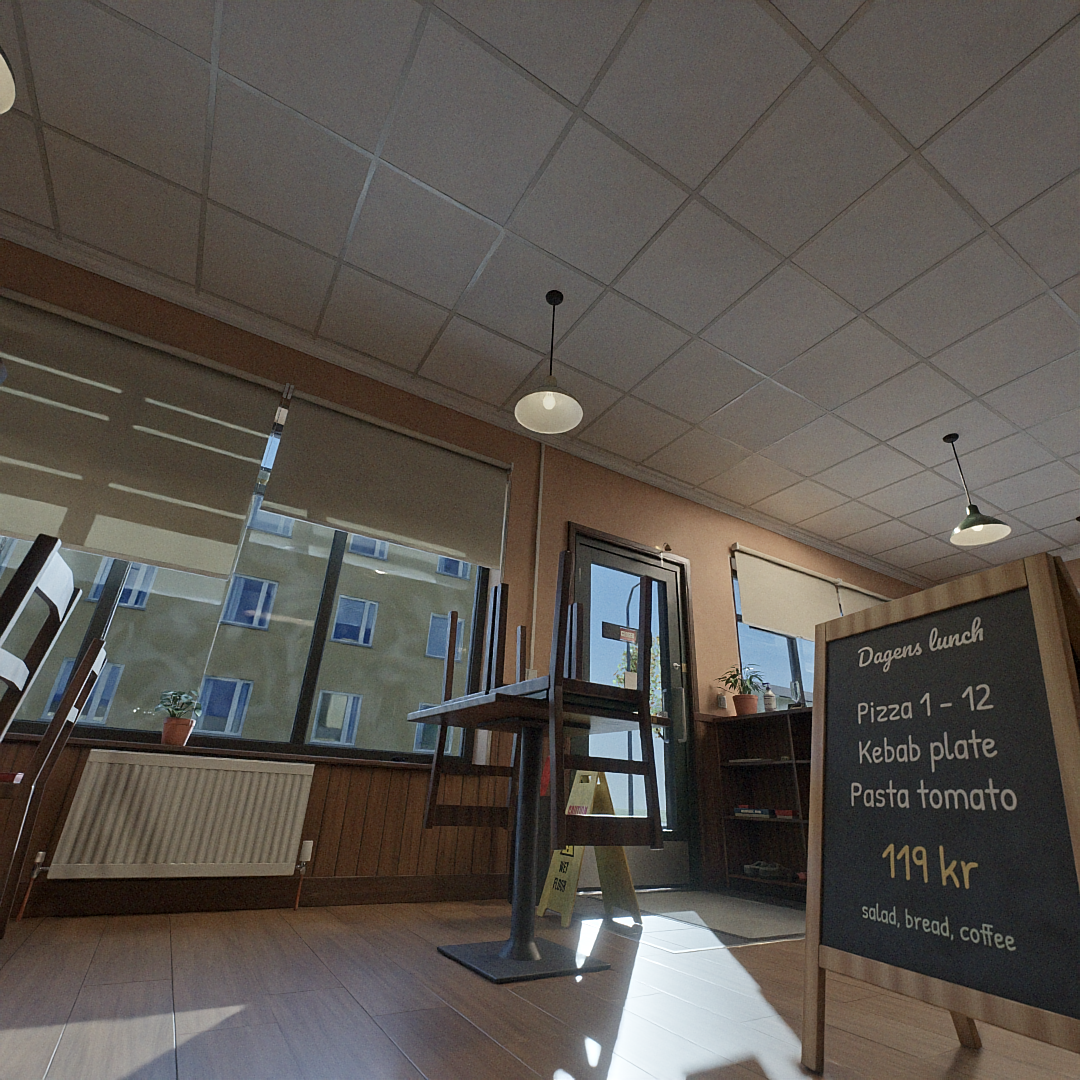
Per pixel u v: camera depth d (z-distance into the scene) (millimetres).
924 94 2068
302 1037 1158
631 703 1908
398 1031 1211
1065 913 859
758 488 4671
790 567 5084
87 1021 1178
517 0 1875
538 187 2451
